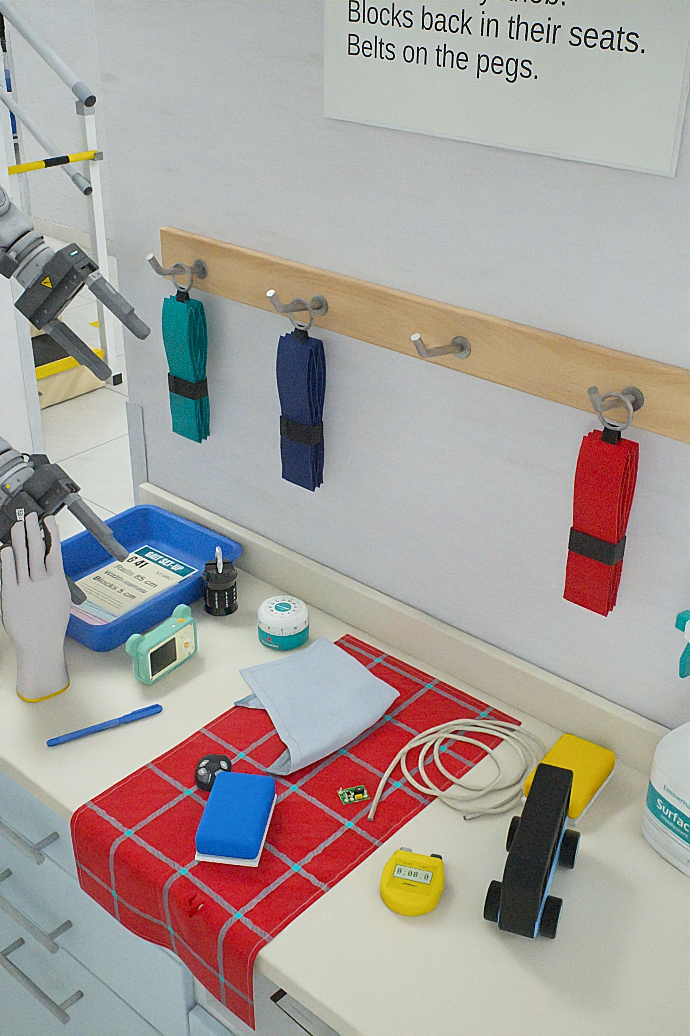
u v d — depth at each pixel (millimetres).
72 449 3893
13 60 5799
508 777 1309
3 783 1429
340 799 1275
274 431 1562
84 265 1523
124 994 1418
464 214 1228
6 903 1467
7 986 1700
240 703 1410
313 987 1062
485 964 1085
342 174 1319
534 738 1362
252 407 1574
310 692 1424
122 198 1596
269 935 1111
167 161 1508
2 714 1400
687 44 1002
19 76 5814
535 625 1374
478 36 1134
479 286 1249
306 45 1286
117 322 4983
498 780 1292
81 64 5465
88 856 1252
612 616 1292
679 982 1070
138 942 1334
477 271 1244
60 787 1289
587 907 1146
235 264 1469
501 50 1123
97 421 4091
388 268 1325
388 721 1393
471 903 1149
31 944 1570
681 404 1121
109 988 1448
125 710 1408
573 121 1100
